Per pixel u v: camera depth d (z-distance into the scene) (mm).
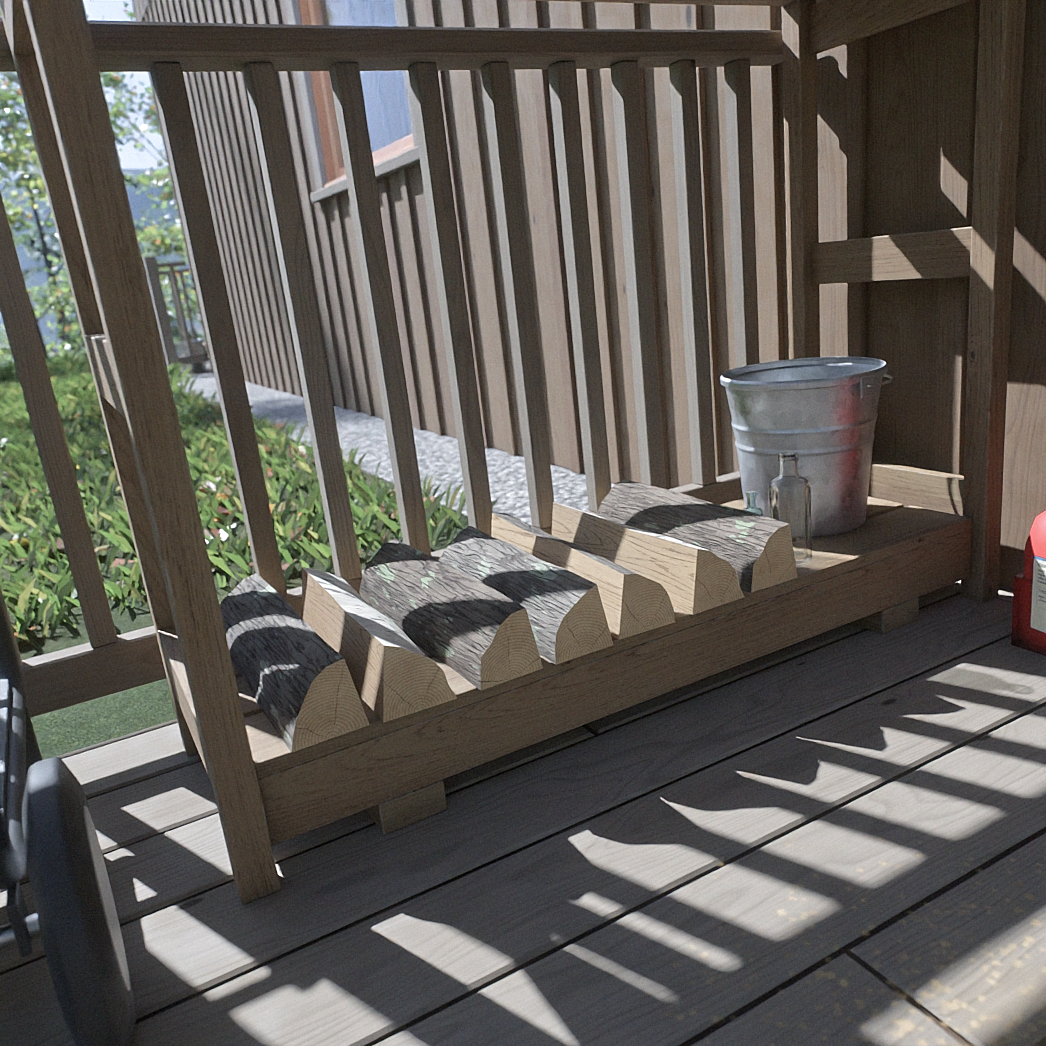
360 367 4070
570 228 1438
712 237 1880
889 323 1546
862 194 1522
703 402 1628
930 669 1247
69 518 1167
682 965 775
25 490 2968
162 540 807
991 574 1410
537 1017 740
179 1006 796
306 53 1171
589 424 1523
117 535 2261
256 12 4257
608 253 2217
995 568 1411
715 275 1899
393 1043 731
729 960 775
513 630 1017
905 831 912
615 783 1050
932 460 1532
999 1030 682
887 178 1486
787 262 1605
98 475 3060
